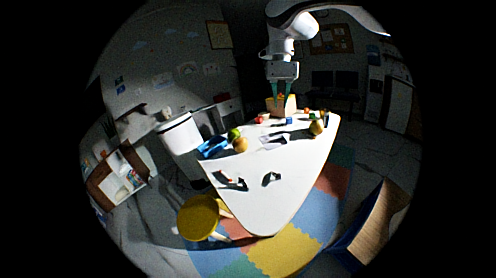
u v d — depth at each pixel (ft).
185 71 3.733
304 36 0.643
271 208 0.691
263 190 0.849
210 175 1.144
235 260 1.123
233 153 1.443
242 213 0.699
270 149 1.334
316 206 1.741
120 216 1.417
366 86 3.347
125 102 2.296
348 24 2.004
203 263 1.016
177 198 2.616
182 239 1.478
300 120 1.902
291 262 0.927
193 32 3.128
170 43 2.727
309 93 5.356
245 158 1.292
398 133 1.986
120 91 1.962
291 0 0.284
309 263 0.795
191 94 4.282
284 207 0.672
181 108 4.160
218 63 4.611
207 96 4.834
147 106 3.085
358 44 2.466
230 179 0.997
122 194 1.957
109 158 1.654
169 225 1.772
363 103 4.166
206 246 1.383
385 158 1.725
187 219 1.221
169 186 3.120
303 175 0.876
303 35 0.628
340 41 3.227
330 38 3.559
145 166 3.344
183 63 3.531
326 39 3.788
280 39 0.768
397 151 1.508
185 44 3.198
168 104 3.710
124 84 2.011
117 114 2.119
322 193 1.942
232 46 4.698
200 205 1.452
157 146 3.772
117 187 2.205
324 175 2.330
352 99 3.810
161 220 1.870
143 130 3.183
